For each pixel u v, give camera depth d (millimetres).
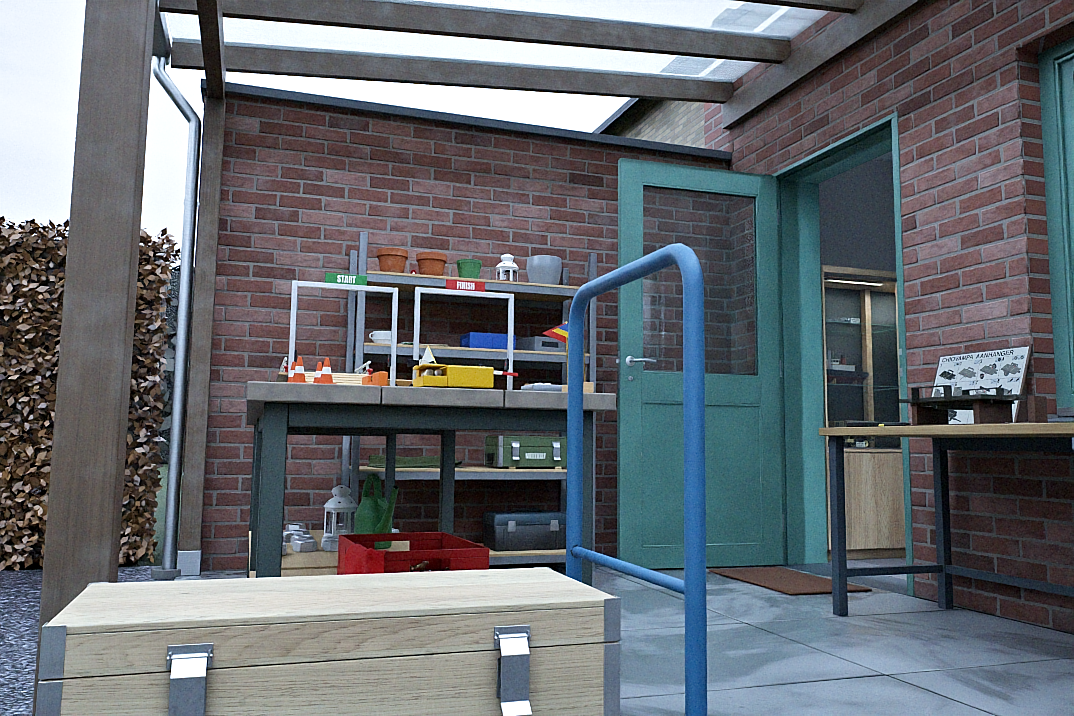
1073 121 3155
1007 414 2773
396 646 911
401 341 4453
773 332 4606
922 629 2962
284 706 869
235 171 4267
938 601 3371
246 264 4243
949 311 3506
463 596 997
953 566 3318
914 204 3722
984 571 3192
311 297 4329
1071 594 2839
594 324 4327
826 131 4331
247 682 860
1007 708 2069
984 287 3348
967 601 3349
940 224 3576
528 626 958
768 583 3835
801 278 4758
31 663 2388
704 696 942
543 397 1552
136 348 4415
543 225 4776
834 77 4290
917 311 3675
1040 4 3163
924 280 3647
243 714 856
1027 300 3155
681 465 4379
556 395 1561
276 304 4268
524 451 4162
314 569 2501
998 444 3143
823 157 4413
